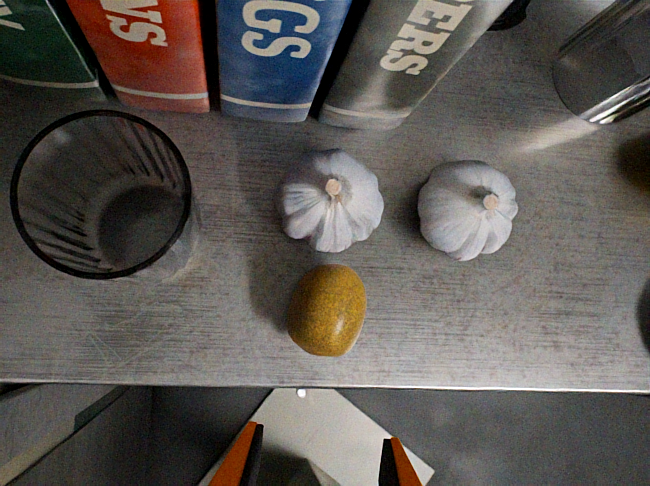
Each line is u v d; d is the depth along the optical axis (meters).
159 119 0.315
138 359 0.297
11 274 0.292
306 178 0.282
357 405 1.208
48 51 0.244
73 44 0.242
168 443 1.137
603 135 0.359
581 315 0.342
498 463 1.243
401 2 0.195
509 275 0.337
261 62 0.246
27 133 0.302
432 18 0.203
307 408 1.178
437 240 0.302
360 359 0.316
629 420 1.306
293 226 0.286
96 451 0.644
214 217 0.313
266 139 0.323
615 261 0.350
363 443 1.188
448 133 0.342
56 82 0.277
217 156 0.317
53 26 0.225
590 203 0.352
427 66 0.244
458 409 1.243
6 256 0.293
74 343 0.293
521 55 0.357
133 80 0.271
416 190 0.334
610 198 0.355
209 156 0.317
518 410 1.265
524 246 0.341
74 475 0.554
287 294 0.314
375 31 0.217
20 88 0.289
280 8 0.201
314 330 0.270
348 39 0.243
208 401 1.160
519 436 1.258
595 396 1.300
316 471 1.088
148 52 0.240
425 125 0.340
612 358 0.341
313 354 0.284
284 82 0.266
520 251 0.340
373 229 0.327
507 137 0.348
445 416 1.237
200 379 0.301
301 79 0.263
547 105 0.355
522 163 0.348
